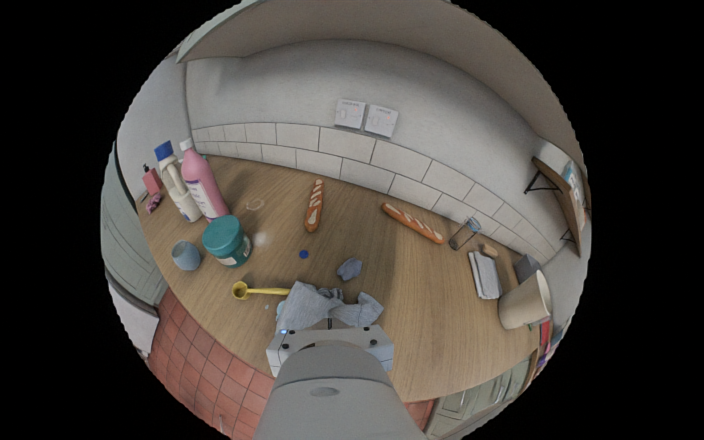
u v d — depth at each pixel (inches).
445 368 6.04
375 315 9.22
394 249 14.25
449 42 3.18
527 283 6.85
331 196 18.55
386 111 12.47
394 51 7.63
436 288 11.57
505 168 11.37
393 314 9.62
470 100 8.50
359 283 11.21
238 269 9.77
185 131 18.24
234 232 8.67
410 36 4.62
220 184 16.92
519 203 12.90
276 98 14.32
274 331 7.37
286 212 15.28
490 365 4.84
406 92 10.93
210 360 16.63
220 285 8.33
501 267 14.56
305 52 9.11
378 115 13.05
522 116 5.43
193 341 17.82
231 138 20.15
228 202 14.70
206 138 20.97
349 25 4.68
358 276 11.64
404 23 3.01
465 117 10.20
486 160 12.26
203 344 19.07
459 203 17.75
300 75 11.63
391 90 11.27
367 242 14.34
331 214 16.24
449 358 6.65
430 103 10.88
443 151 14.22
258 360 5.58
